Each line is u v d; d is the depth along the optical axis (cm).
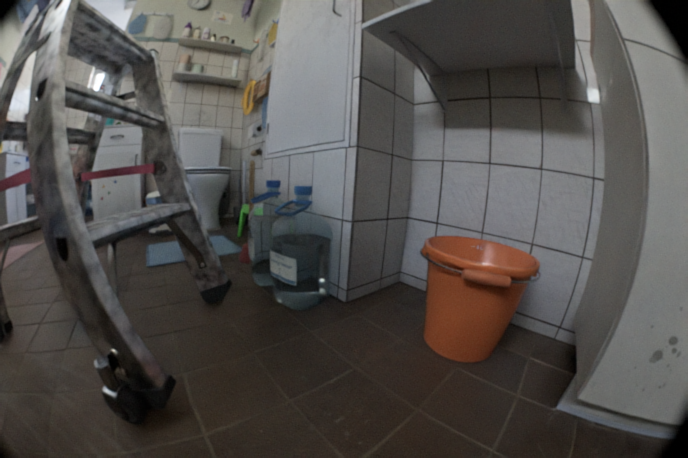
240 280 81.1
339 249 70.0
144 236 129.9
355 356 46.9
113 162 115.8
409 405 33.5
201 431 24.6
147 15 105.1
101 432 16.1
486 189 59.5
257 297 70.1
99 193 113.2
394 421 30.2
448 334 43.5
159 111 48.1
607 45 11.4
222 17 151.5
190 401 29.7
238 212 193.3
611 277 21.6
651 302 10.2
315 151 74.2
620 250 19.5
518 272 33.1
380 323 60.0
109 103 27.5
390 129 67.5
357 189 63.7
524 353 42.3
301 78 75.2
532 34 27.0
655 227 10.1
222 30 157.7
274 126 93.3
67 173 17.4
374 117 62.2
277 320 58.8
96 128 44.6
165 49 132.3
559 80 34.3
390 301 72.5
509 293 35.6
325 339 52.5
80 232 19.1
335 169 67.6
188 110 166.3
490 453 20.7
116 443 16.0
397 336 54.2
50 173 15.2
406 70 67.2
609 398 12.8
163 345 41.6
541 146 44.5
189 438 22.8
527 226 51.2
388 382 39.2
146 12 102.3
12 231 21.8
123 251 97.2
